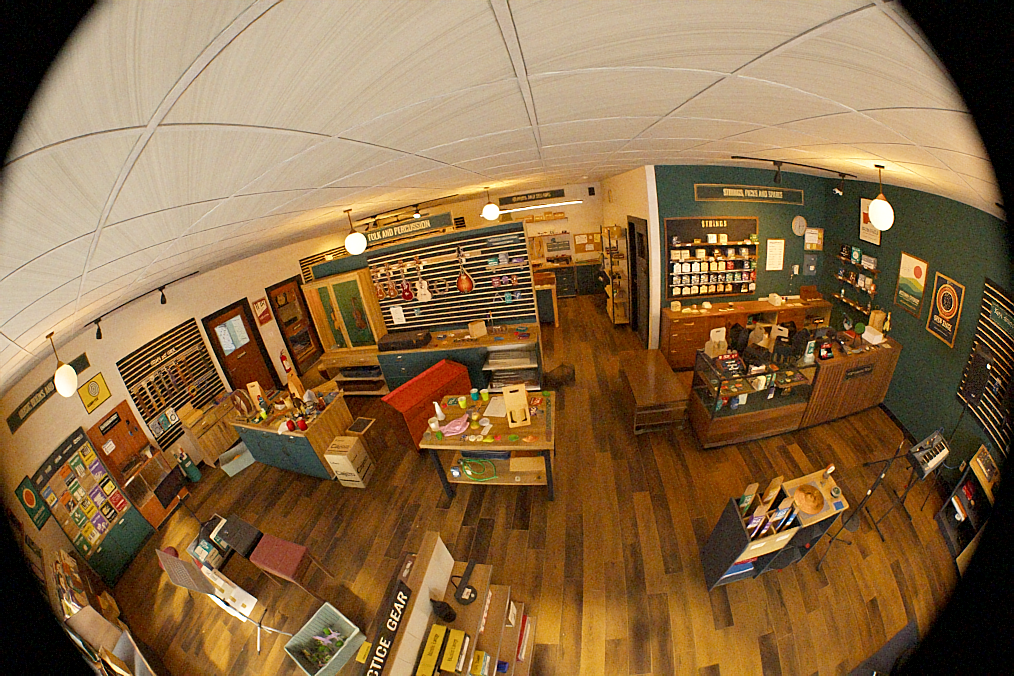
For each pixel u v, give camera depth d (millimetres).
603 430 3415
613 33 416
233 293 4607
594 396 4045
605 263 6654
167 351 3164
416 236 8450
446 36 402
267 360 5362
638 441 3124
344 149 963
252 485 3159
